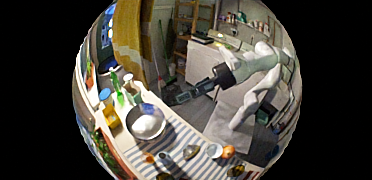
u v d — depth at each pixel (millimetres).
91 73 582
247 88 1301
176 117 620
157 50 1901
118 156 254
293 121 747
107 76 862
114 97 669
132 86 667
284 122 1047
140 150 436
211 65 1541
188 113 1721
